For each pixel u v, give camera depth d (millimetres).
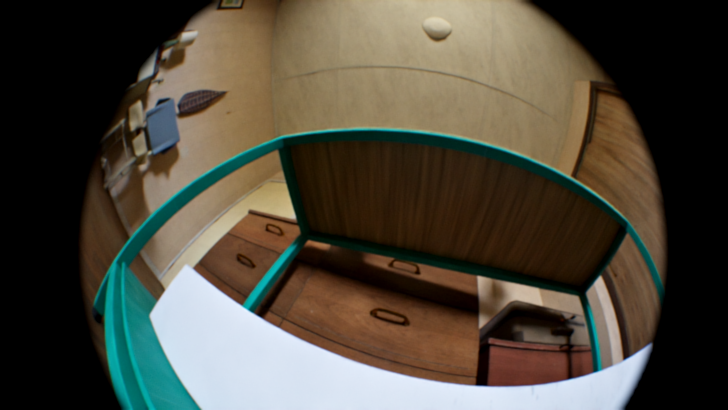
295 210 610
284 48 1176
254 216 919
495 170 349
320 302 587
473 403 74
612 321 326
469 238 501
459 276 694
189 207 1275
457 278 687
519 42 481
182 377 67
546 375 357
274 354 101
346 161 465
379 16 787
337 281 652
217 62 662
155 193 790
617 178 352
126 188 404
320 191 560
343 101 1691
